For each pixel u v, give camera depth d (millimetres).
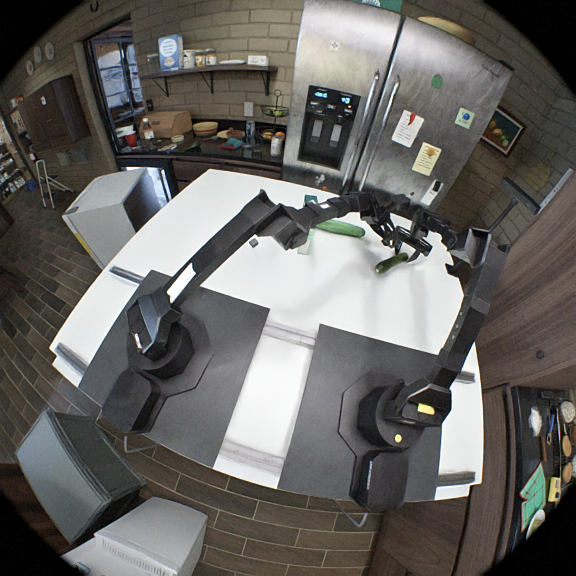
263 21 720
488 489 332
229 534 674
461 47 312
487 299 226
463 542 277
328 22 407
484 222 1308
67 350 362
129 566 231
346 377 423
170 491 774
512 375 466
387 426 296
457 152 655
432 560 299
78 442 620
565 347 287
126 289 523
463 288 878
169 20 680
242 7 638
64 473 434
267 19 707
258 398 413
